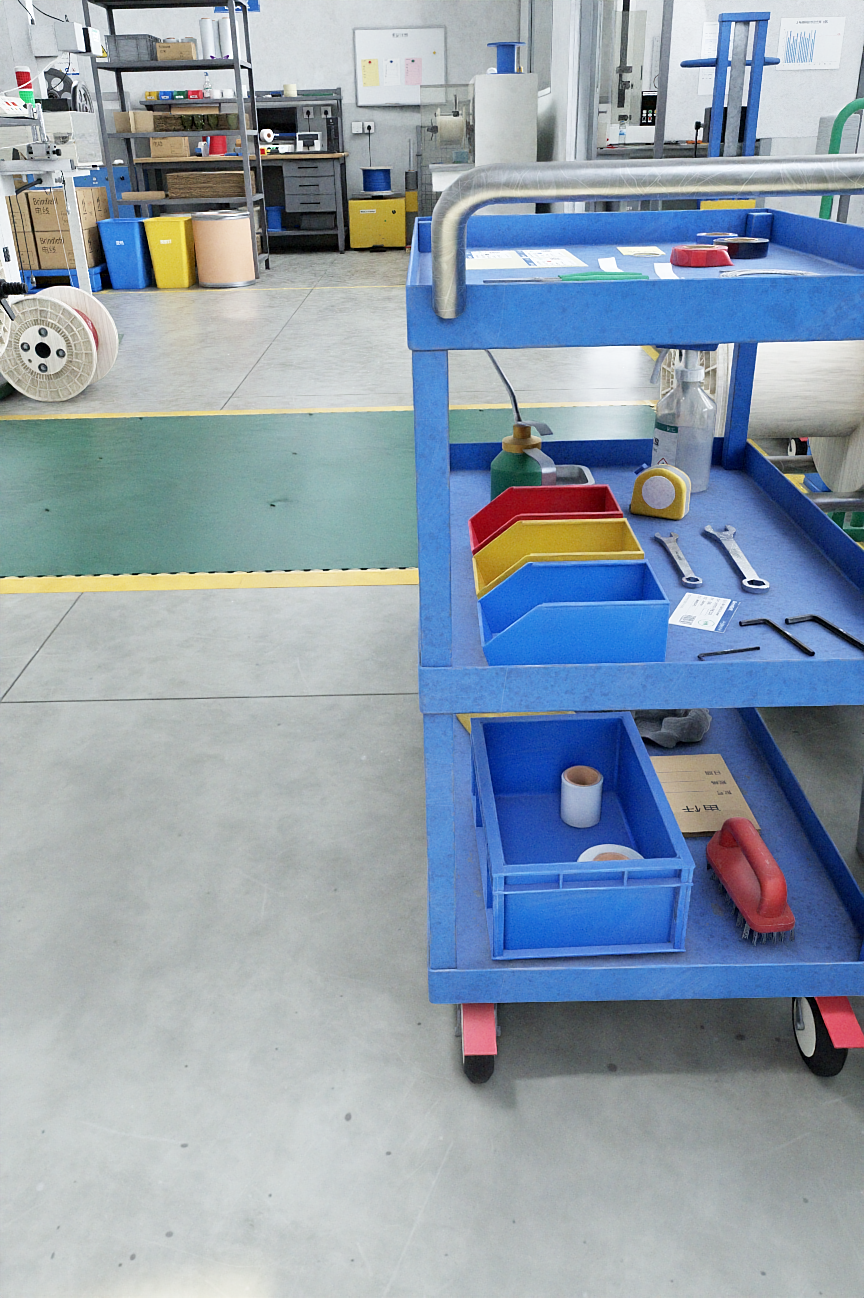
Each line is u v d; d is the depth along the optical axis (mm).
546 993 997
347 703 1804
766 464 1343
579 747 1268
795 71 4765
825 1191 955
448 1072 1087
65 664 1966
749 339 719
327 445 3319
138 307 6291
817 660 834
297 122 9113
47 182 4209
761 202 6193
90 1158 1004
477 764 1164
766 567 1118
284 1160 997
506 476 1226
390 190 9093
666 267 1070
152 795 1563
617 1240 917
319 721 1750
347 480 2972
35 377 3961
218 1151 1008
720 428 1573
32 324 3880
